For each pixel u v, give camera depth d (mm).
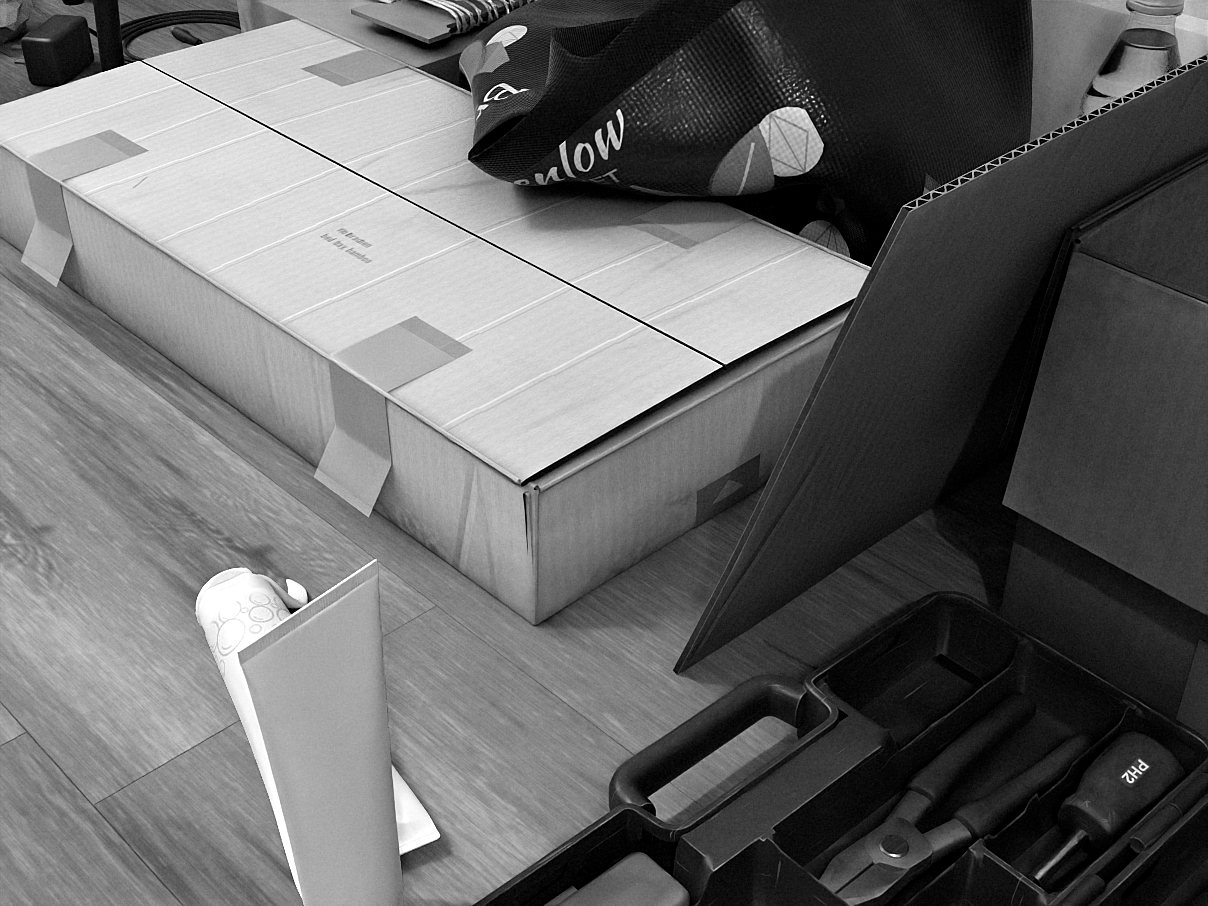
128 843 642
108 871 630
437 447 746
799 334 815
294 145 993
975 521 815
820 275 856
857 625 750
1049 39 1007
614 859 613
